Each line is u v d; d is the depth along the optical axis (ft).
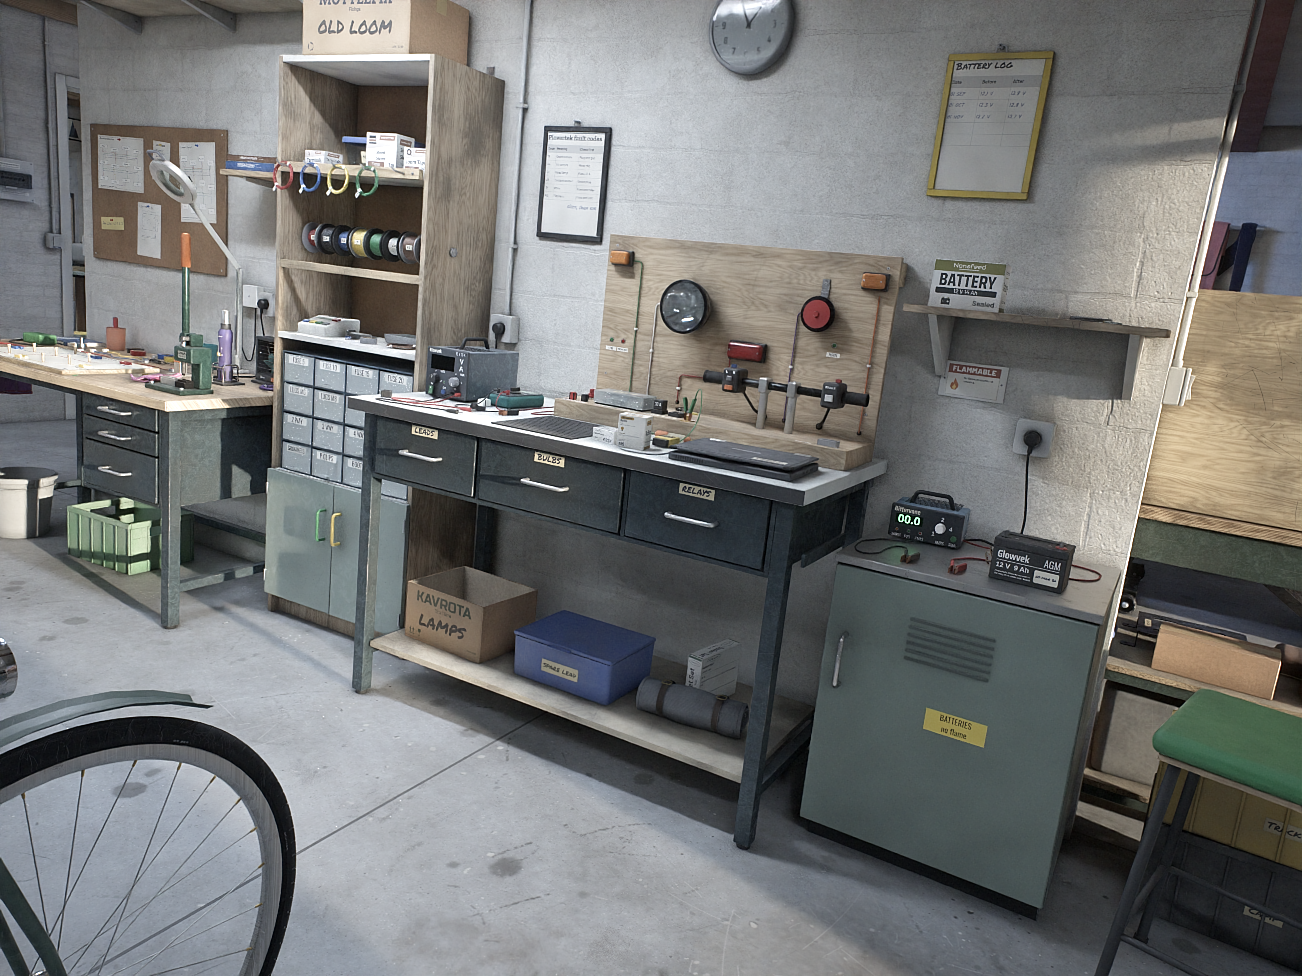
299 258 10.548
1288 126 18.898
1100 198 7.351
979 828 6.861
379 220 10.915
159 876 6.415
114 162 13.079
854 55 8.118
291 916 6.155
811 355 8.283
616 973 5.947
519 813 7.553
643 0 9.007
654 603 9.780
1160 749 5.538
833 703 7.290
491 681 8.577
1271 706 7.603
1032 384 7.746
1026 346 7.733
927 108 7.882
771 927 6.531
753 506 6.940
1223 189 19.522
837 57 8.189
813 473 7.328
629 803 7.864
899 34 7.921
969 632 6.718
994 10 7.554
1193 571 17.927
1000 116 7.593
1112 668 8.127
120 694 3.914
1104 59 7.230
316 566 10.572
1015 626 6.560
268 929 4.733
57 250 19.871
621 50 9.183
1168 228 7.159
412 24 9.207
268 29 11.424
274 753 8.069
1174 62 7.020
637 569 9.830
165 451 9.959
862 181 8.212
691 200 9.017
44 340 12.873
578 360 9.866
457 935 6.131
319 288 10.855
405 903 6.380
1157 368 7.304
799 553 7.502
